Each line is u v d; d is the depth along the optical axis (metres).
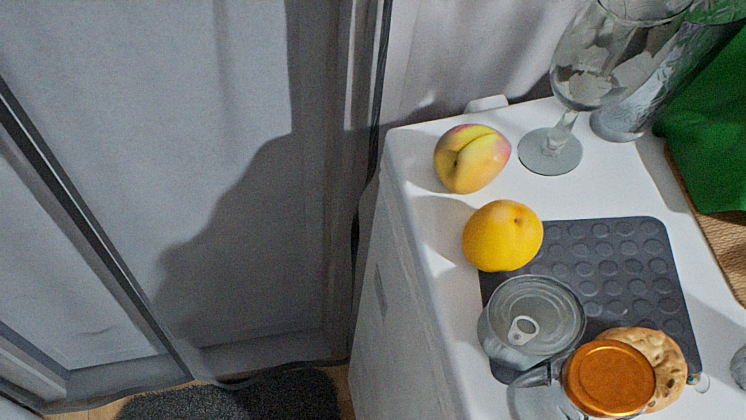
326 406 1.323
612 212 0.501
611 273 0.477
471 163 0.468
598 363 0.346
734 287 0.463
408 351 0.633
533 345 0.424
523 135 0.539
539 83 0.653
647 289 0.469
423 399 0.599
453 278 0.493
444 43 0.580
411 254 0.550
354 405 1.285
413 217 0.522
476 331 0.474
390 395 0.796
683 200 0.498
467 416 0.454
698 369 0.442
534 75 0.641
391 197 0.585
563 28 0.590
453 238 0.507
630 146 0.523
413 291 0.568
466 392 0.457
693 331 0.456
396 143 0.551
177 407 1.360
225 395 1.357
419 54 0.573
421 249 0.510
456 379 0.467
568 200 0.510
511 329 0.428
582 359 0.347
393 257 0.627
